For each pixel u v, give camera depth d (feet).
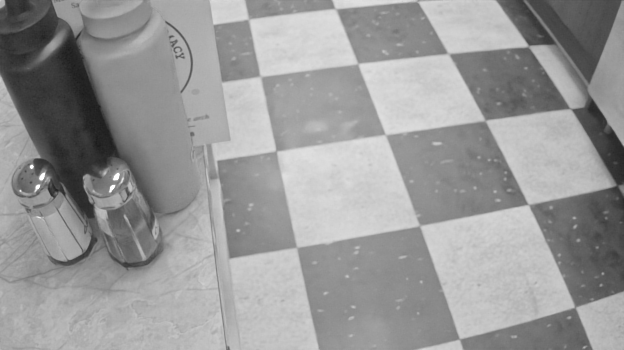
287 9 6.342
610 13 4.584
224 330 1.334
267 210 4.594
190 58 1.472
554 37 5.998
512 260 4.252
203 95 1.570
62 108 1.222
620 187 4.679
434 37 6.003
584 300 3.996
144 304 1.374
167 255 1.465
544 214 4.519
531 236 4.386
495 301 4.035
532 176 4.776
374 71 5.645
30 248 1.475
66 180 1.396
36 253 1.465
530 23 6.212
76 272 1.430
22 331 1.315
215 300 1.383
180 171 1.451
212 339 1.317
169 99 1.277
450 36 6.018
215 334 1.325
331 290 4.133
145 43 1.131
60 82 1.177
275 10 6.333
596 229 4.405
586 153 4.939
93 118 1.331
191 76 1.515
